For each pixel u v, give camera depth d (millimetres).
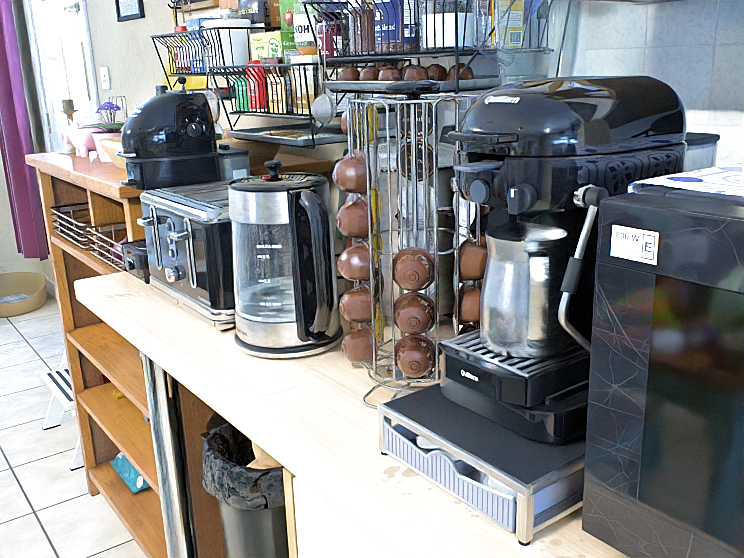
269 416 848
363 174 810
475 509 645
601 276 535
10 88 3774
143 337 1134
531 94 606
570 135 589
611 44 1073
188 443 1684
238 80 1525
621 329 530
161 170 1346
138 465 1825
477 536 622
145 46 2536
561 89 604
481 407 693
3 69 3745
